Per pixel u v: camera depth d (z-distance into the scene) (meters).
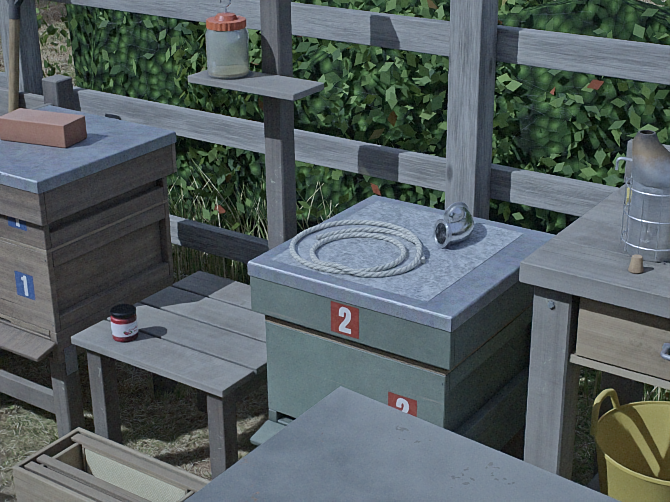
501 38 2.873
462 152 2.941
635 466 2.640
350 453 0.967
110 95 3.762
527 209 3.759
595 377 3.537
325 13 3.152
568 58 2.789
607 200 2.528
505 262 2.476
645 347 2.169
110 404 2.985
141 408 3.417
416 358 2.317
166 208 3.272
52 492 2.756
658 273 2.162
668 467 2.638
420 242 2.526
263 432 2.618
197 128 3.566
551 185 2.928
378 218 2.722
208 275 3.260
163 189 3.246
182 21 4.153
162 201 3.253
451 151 2.958
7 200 2.911
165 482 2.783
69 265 3.036
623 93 3.483
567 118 3.555
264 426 2.634
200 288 3.179
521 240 2.590
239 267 4.192
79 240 3.012
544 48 2.816
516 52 2.862
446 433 1.002
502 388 2.640
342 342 2.446
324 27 3.169
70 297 3.064
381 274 2.402
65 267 3.025
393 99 3.486
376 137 3.642
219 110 4.284
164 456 3.164
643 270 2.165
